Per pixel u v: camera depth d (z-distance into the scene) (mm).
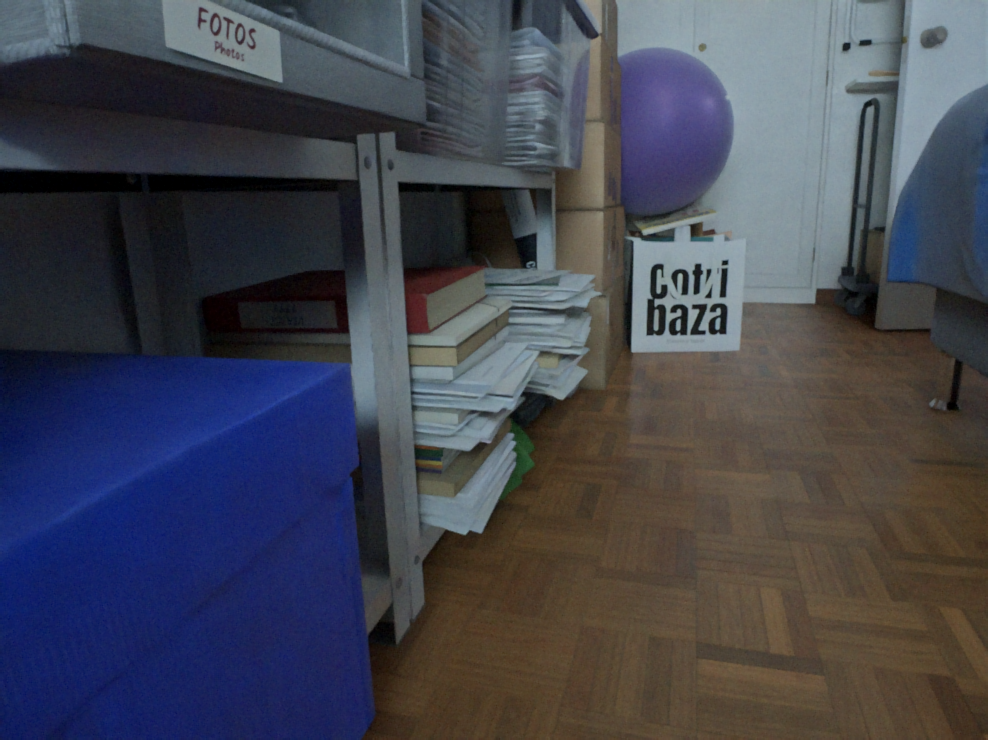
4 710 200
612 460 1213
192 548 287
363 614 472
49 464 269
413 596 754
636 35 2796
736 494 1057
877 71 2399
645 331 2035
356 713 467
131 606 253
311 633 401
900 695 613
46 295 625
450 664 686
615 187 1809
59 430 311
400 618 720
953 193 1184
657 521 979
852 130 2644
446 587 827
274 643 360
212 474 299
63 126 304
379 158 627
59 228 635
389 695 643
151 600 263
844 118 2641
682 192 2045
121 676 251
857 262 2733
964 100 1184
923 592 773
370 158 605
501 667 679
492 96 1085
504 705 626
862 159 2660
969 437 1258
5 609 201
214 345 811
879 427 1332
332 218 1142
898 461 1159
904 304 2217
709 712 607
